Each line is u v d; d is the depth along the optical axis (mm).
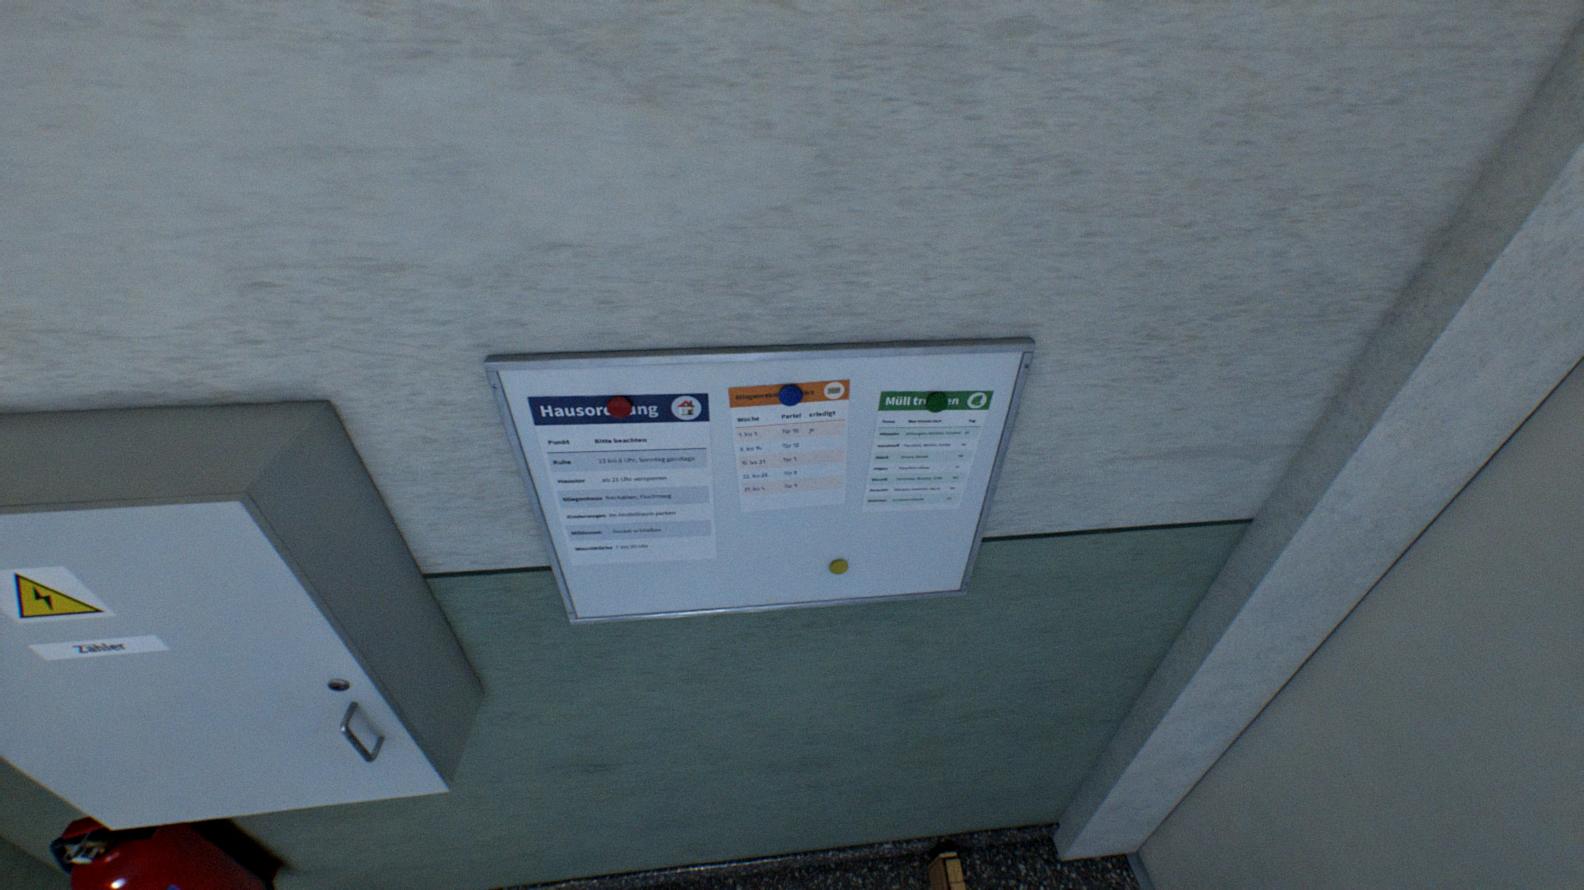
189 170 557
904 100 584
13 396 667
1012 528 968
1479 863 923
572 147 579
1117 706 1366
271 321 647
